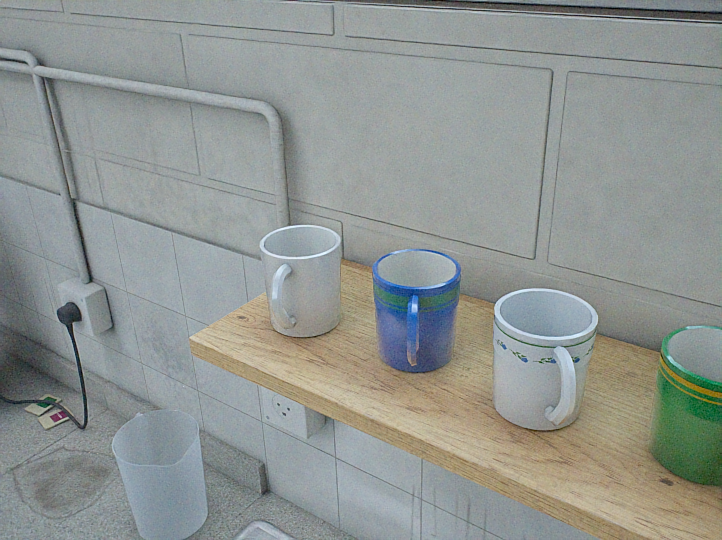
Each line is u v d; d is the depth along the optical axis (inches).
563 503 20.02
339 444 40.42
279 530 43.71
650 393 24.25
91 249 48.34
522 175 27.23
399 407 23.94
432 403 24.09
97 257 48.28
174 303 44.84
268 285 27.60
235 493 46.83
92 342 53.76
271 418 40.31
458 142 28.33
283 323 26.50
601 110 24.49
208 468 49.04
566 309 23.41
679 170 23.74
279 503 45.93
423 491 37.67
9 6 43.26
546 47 24.76
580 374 21.90
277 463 45.08
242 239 38.78
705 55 21.93
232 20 32.93
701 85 22.37
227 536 43.59
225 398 45.70
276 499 46.25
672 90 22.89
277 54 32.10
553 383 21.64
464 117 27.73
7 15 43.91
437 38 27.09
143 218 43.66
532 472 21.00
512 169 27.38
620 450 21.75
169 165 40.08
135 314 48.28
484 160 27.95
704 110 22.56
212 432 48.40
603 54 23.71
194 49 35.15
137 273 46.05
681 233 24.52
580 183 25.98
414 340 23.16
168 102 37.98
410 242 31.89
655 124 23.61
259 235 37.81
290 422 39.35
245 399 44.36
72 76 40.55
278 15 31.21
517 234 28.39
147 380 50.97
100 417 54.41
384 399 24.36
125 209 44.45
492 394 23.73
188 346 45.87
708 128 22.70
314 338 28.00
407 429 22.91
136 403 52.08
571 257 27.39
